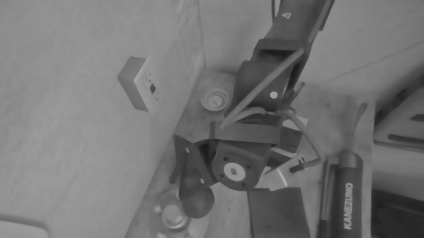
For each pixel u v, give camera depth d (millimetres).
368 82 768
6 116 288
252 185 286
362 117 741
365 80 765
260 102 297
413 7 591
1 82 275
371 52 685
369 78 754
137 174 643
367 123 730
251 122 295
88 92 403
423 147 802
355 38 666
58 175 386
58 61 334
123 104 505
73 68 362
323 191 636
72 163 409
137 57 479
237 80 299
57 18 317
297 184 668
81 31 358
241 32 776
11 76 283
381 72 726
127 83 466
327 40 696
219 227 640
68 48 344
